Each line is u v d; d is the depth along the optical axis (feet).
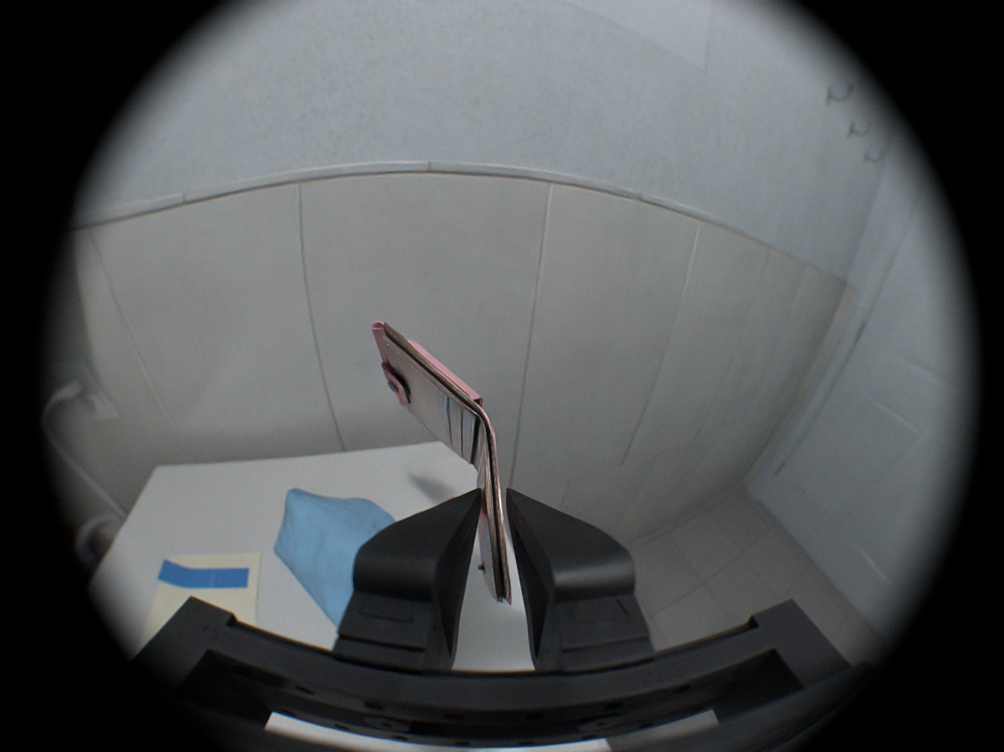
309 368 1.248
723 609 2.882
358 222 1.021
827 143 1.445
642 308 1.697
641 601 3.141
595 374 1.843
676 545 3.839
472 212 1.151
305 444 1.437
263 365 1.152
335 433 1.469
